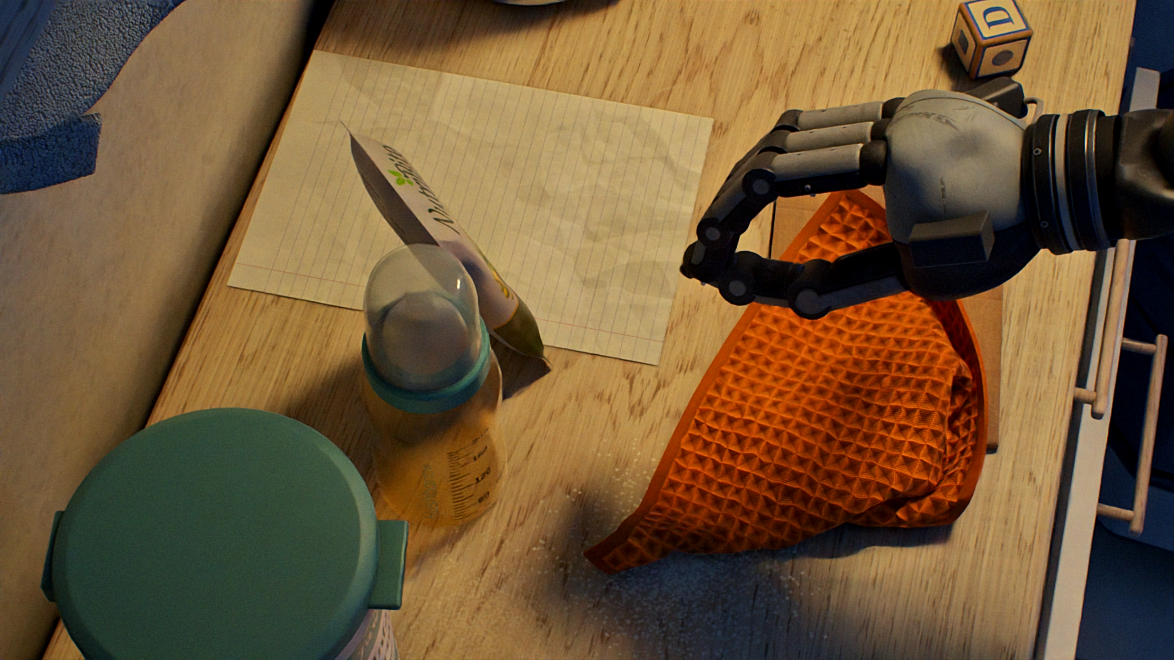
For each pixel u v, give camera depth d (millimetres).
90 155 730
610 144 1075
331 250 1037
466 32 1118
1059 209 781
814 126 847
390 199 860
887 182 795
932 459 939
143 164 933
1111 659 1824
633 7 1128
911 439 938
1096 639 1834
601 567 927
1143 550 1883
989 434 977
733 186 828
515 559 944
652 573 940
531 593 935
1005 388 996
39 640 944
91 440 950
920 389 948
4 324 821
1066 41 1117
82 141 721
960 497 937
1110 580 1866
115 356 956
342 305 1019
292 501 778
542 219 1048
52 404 892
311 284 1025
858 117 838
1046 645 1120
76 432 928
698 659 918
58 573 763
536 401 990
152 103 927
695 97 1094
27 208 817
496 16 1124
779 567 943
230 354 1004
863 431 950
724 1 1131
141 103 913
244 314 1016
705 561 944
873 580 940
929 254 783
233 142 1054
